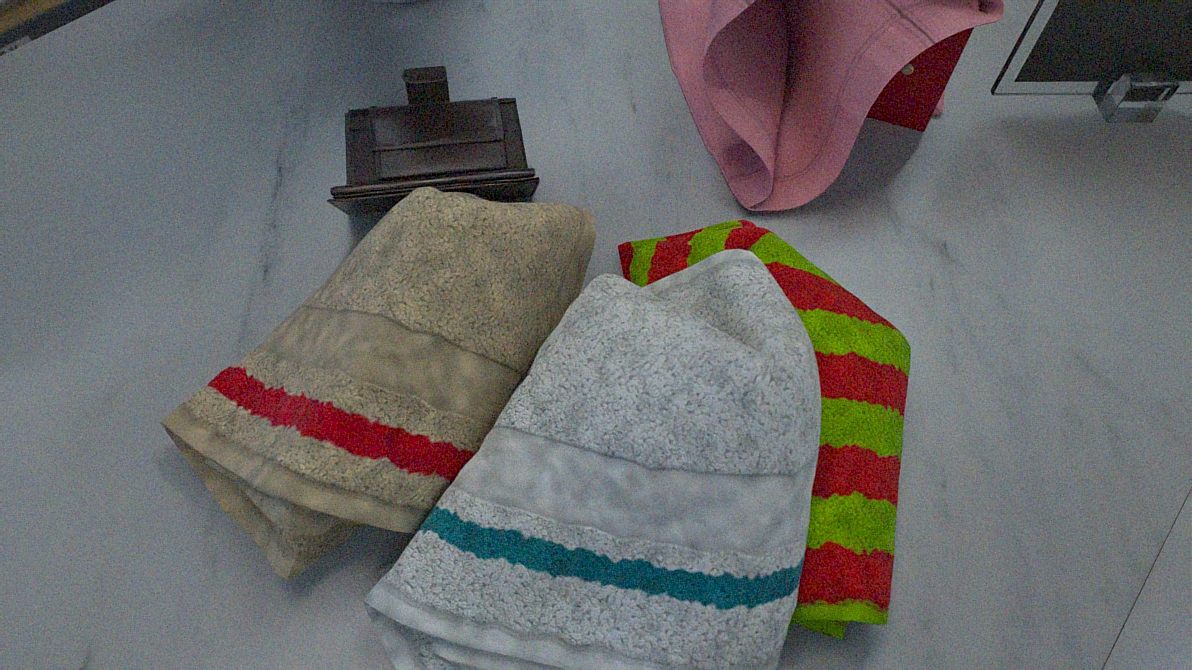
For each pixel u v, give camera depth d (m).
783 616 0.318
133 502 0.363
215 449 0.353
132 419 0.384
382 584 0.329
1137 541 0.378
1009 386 0.418
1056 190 0.492
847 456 0.348
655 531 0.311
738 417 0.301
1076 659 0.349
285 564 0.335
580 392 0.326
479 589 0.322
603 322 0.337
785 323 0.326
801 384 0.306
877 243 0.463
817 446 0.325
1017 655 0.349
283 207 0.455
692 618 0.310
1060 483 0.391
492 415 0.355
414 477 0.333
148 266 0.429
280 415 0.348
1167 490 0.393
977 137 0.512
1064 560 0.372
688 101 0.514
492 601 0.322
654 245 0.416
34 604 0.339
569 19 0.552
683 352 0.320
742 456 0.302
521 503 0.323
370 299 0.334
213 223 0.446
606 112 0.508
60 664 0.328
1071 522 0.381
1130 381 0.424
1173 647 0.303
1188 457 0.402
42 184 0.454
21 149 0.467
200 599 0.343
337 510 0.320
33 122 0.478
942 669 0.344
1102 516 0.384
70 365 0.397
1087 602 0.362
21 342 0.402
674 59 0.533
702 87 0.520
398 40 0.532
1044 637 0.353
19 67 0.500
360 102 0.501
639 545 0.314
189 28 0.527
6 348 0.400
